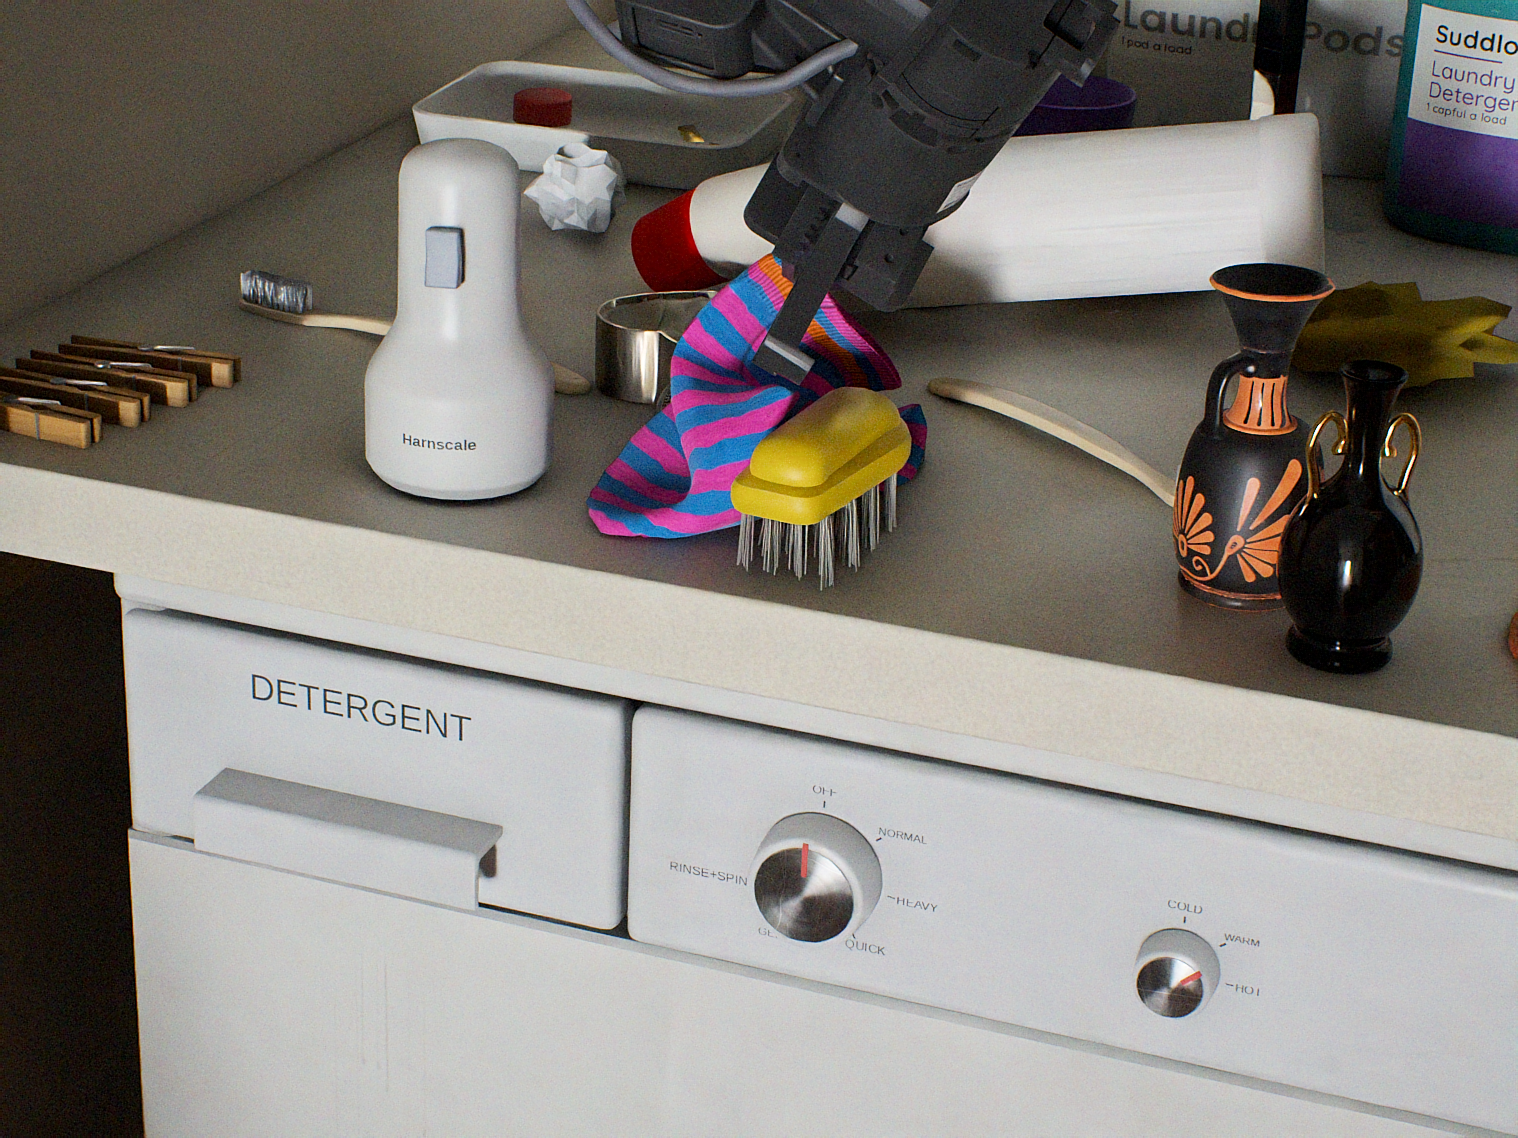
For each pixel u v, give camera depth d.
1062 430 1.114
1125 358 1.219
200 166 1.340
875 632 0.969
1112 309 1.278
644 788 1.102
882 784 1.066
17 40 1.184
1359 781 0.929
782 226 0.967
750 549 1.020
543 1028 1.164
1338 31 1.456
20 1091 1.327
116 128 1.266
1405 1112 1.050
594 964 1.144
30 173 1.209
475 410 1.027
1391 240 1.389
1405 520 0.929
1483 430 1.157
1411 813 0.927
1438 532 1.058
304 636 1.143
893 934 1.088
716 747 1.084
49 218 1.228
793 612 0.977
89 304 1.233
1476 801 0.918
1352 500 0.927
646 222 1.254
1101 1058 1.081
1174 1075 1.073
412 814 1.136
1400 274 1.340
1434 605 0.998
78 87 1.232
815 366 1.086
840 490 0.985
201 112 1.333
